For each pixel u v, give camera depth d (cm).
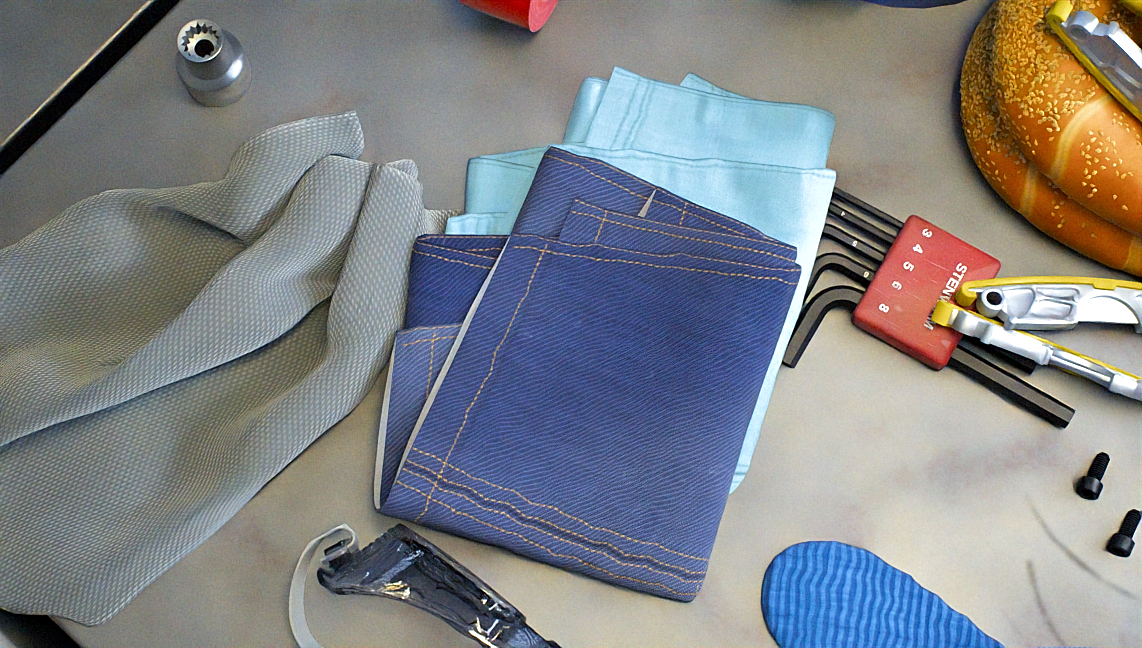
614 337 90.5
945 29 96.9
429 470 89.5
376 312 90.2
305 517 92.1
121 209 93.1
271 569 91.6
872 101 96.1
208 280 94.0
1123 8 87.5
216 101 96.2
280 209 91.7
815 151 93.1
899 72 96.4
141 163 96.4
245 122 96.7
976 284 91.1
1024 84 87.9
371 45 97.5
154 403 93.2
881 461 92.0
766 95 96.3
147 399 93.2
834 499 91.6
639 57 97.0
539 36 97.4
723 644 90.2
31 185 96.3
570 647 90.4
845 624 89.8
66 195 96.1
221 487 90.5
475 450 90.2
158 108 97.0
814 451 92.2
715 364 89.3
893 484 91.7
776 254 89.9
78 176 96.3
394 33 97.6
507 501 89.9
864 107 96.0
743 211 92.6
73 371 91.0
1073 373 91.9
